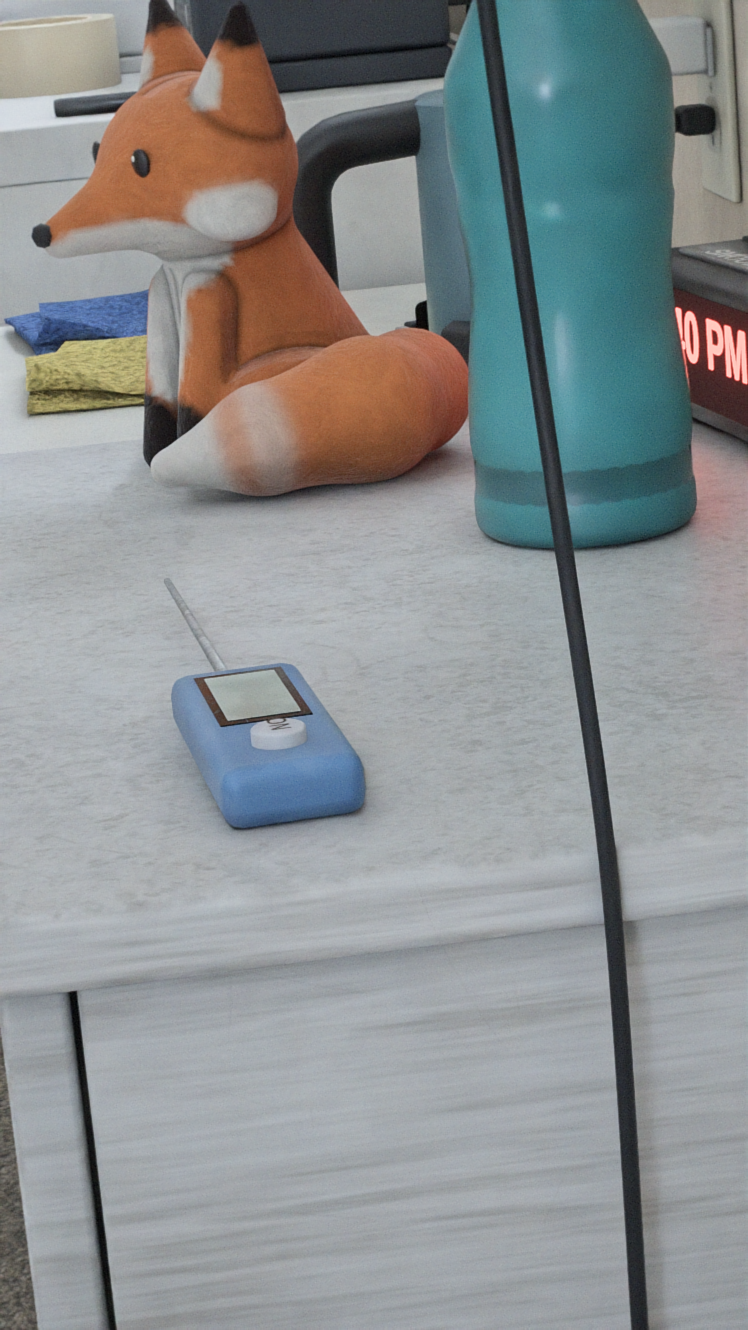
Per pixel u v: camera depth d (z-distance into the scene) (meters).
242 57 1.100
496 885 0.716
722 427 1.139
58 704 0.875
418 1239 0.750
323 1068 0.735
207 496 1.126
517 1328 0.760
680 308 1.158
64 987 0.709
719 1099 0.751
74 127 1.954
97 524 1.096
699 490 1.067
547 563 0.985
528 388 0.986
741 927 0.740
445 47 2.032
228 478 1.099
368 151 1.347
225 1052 0.731
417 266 2.005
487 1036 0.739
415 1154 0.744
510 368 0.988
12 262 1.971
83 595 0.996
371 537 1.041
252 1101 0.735
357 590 0.972
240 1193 0.741
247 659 0.904
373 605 0.952
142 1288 0.744
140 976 0.711
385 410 1.098
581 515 0.991
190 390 1.140
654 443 0.992
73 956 0.707
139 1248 0.741
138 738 0.835
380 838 0.737
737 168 1.595
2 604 0.994
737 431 1.124
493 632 0.910
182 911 0.708
